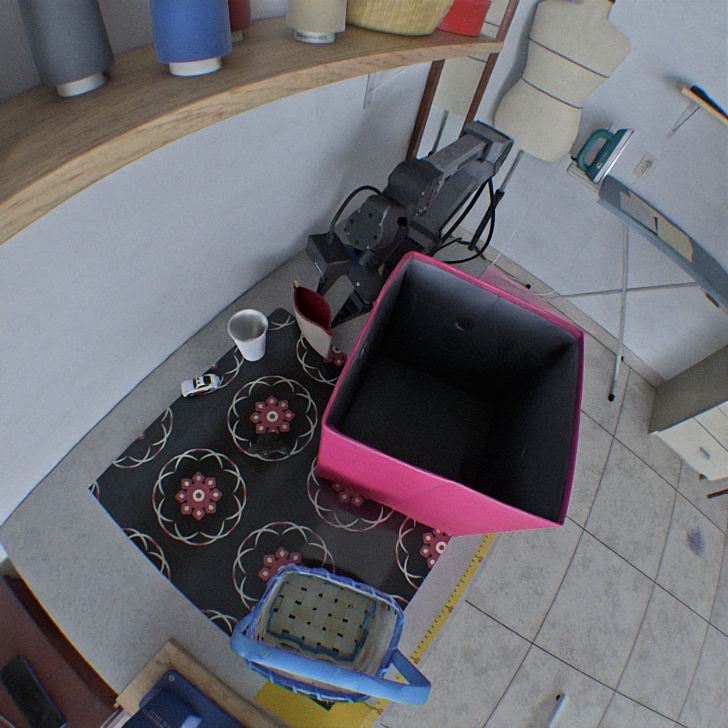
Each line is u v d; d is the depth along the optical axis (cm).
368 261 53.4
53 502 46.3
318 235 50.1
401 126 78.4
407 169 44.9
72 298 37.3
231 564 48.0
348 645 44.6
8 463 39.3
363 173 80.1
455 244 89.8
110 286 41.8
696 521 146.5
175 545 47.7
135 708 33.4
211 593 45.4
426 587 51.0
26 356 35.1
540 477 39.6
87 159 14.7
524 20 86.1
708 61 72.8
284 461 57.0
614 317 178.3
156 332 55.9
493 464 55.0
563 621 117.4
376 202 43.5
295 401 62.3
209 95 18.7
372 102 62.6
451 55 37.0
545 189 156.6
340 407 42.8
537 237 178.6
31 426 40.9
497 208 181.9
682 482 157.0
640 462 158.9
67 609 39.2
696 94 74.1
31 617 41.9
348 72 26.5
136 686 35.1
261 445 55.3
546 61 87.3
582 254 167.4
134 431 54.9
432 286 48.6
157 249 45.4
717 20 60.7
